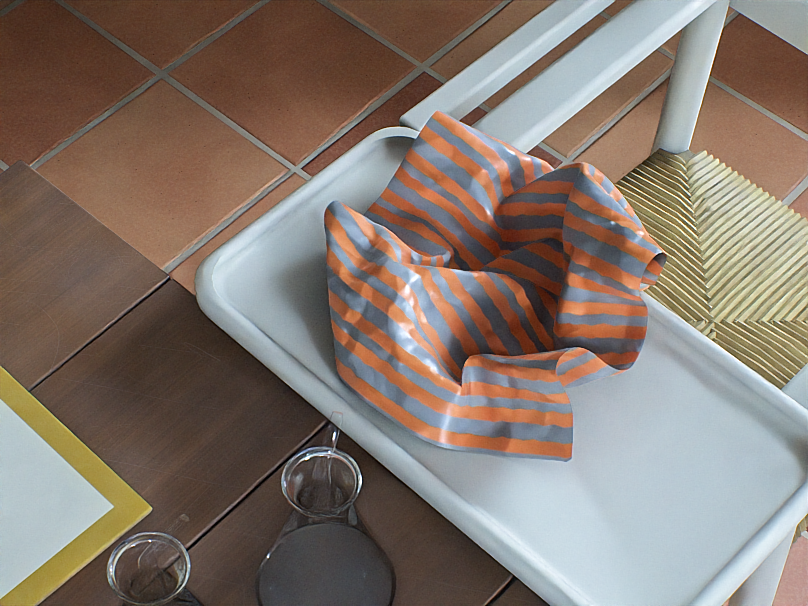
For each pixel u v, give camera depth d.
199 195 2.177
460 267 1.122
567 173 1.089
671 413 1.058
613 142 2.247
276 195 2.179
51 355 1.112
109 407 1.088
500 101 2.288
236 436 1.077
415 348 1.037
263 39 2.349
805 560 1.875
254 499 1.049
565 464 1.034
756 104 2.297
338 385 1.066
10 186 1.198
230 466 1.063
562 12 1.259
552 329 1.085
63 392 1.094
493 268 1.110
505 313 1.073
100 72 2.305
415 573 1.021
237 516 1.042
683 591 0.984
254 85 2.296
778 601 1.844
